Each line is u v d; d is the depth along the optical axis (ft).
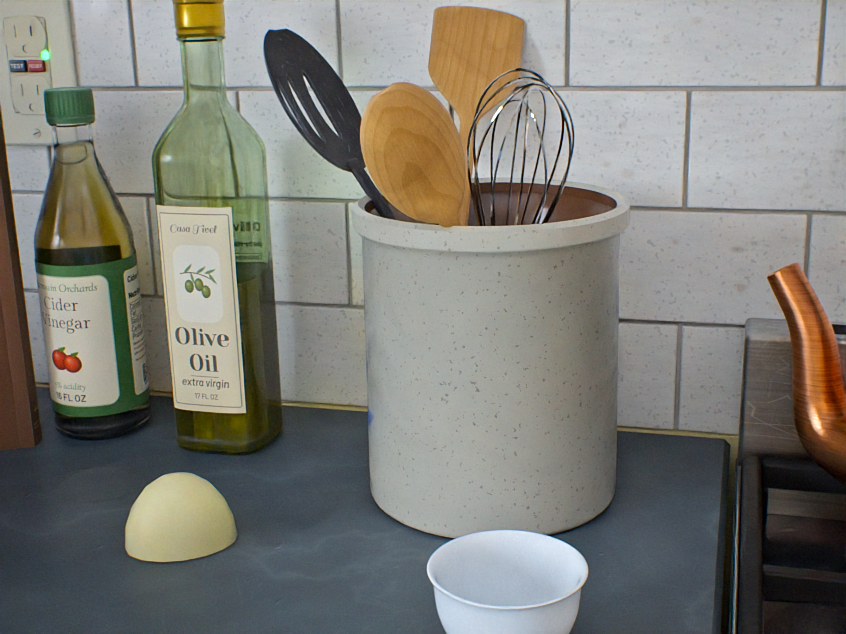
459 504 2.077
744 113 2.355
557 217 2.330
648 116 2.408
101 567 2.043
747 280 2.446
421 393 2.051
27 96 2.754
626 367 2.570
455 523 2.090
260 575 2.001
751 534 2.035
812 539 2.307
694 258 2.463
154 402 2.845
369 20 2.507
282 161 2.651
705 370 2.525
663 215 2.455
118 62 2.692
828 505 2.386
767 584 1.912
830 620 2.019
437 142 1.819
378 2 2.491
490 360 1.992
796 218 2.385
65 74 2.718
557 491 2.084
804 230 2.387
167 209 2.373
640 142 2.427
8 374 2.531
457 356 2.001
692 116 2.384
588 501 2.136
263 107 2.627
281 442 2.578
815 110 2.318
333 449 2.532
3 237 2.450
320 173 2.635
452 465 2.061
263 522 2.198
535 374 2.007
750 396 2.366
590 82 2.420
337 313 2.721
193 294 2.410
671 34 2.351
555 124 2.463
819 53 2.298
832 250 2.383
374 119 1.759
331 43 2.545
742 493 2.213
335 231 2.665
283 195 2.674
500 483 2.054
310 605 1.901
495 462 2.043
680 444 2.510
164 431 2.659
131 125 2.728
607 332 2.093
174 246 2.392
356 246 2.662
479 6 2.437
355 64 2.543
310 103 2.297
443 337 2.000
